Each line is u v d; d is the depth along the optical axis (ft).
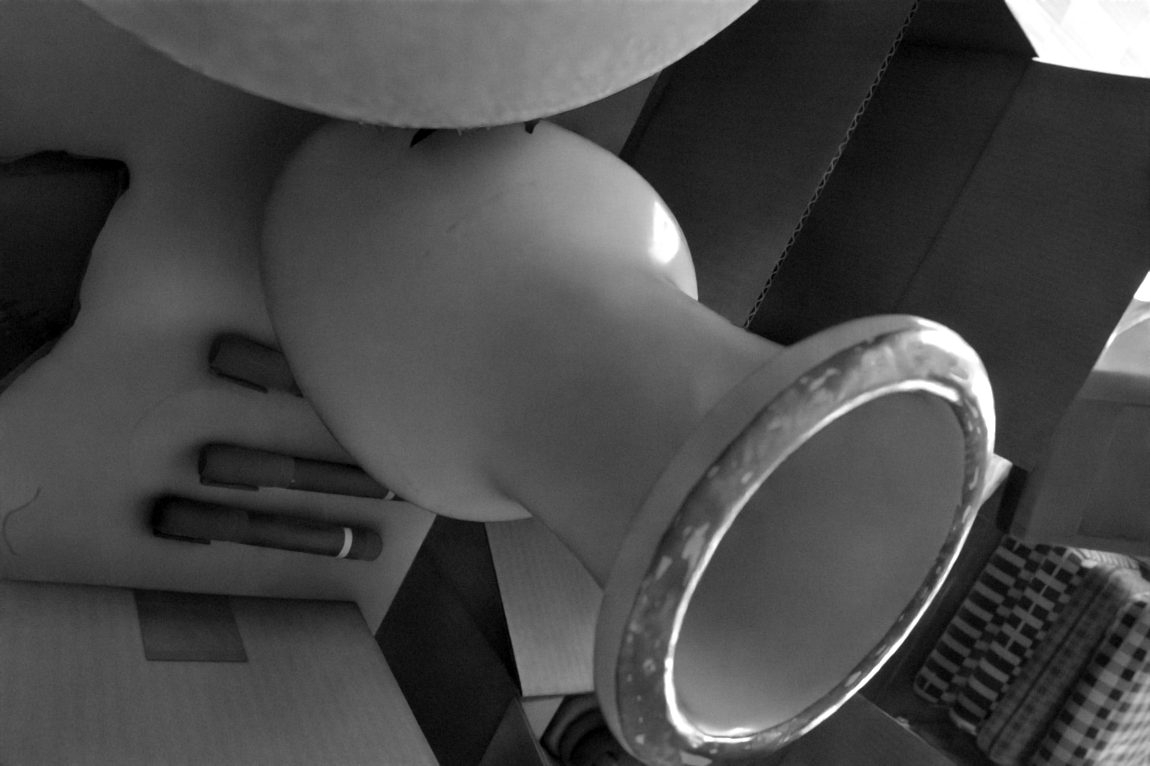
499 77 0.589
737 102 1.455
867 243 2.664
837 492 0.603
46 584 1.188
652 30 0.631
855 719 2.261
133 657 1.135
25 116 0.948
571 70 0.618
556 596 1.728
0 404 1.062
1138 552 4.105
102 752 0.965
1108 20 6.410
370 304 0.629
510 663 1.583
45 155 0.948
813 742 2.325
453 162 0.652
